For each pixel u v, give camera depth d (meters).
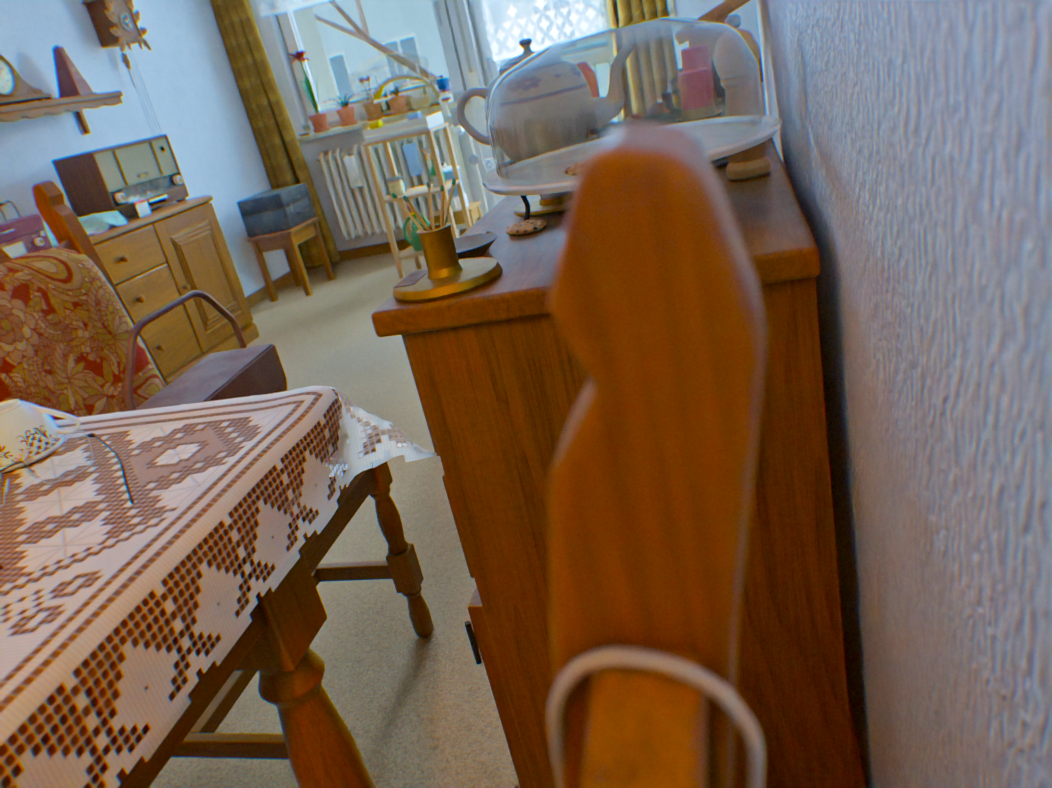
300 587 0.810
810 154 0.849
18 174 3.448
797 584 0.842
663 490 0.155
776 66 1.257
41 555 0.608
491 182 0.855
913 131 0.351
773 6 1.170
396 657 1.608
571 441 0.157
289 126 5.056
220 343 3.931
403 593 1.606
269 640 0.775
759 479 0.801
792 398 0.758
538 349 0.794
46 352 1.247
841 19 0.523
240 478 0.659
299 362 3.634
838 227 0.670
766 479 0.799
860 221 0.540
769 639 0.878
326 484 0.775
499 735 1.363
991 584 0.303
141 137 4.190
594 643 0.175
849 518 0.863
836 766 0.932
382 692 1.523
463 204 4.671
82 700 0.480
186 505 0.623
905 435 0.456
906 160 0.372
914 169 0.357
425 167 5.220
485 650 0.981
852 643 1.009
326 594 1.869
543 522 0.879
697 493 0.154
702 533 0.157
